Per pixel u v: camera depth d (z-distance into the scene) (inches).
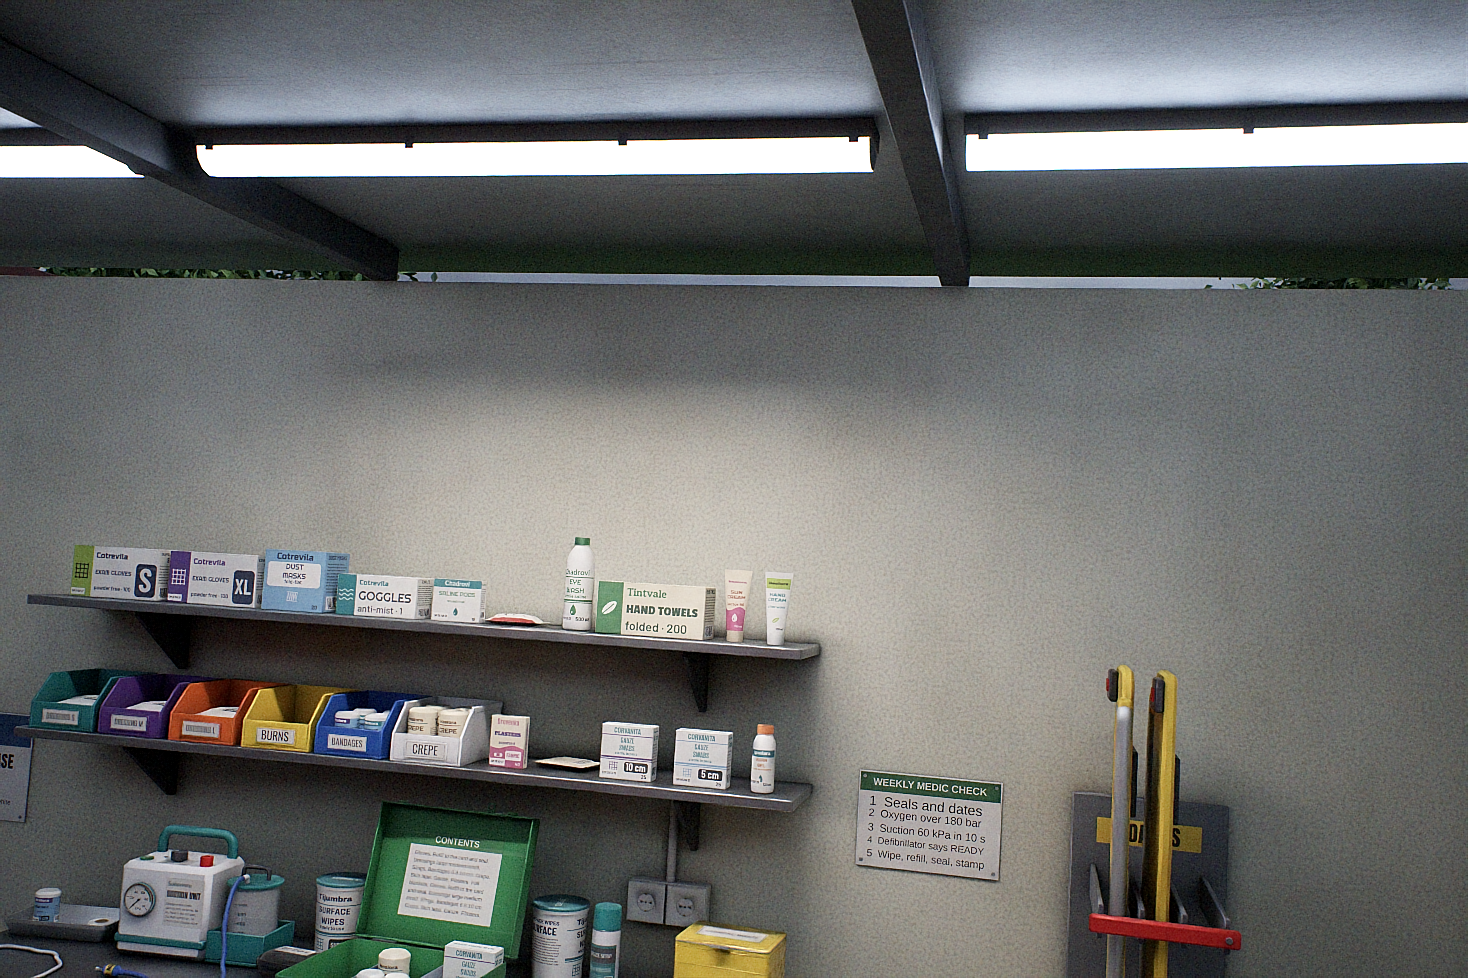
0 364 134.31
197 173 95.63
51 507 131.83
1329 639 104.73
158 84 84.23
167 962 113.19
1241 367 107.61
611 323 120.04
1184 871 104.82
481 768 110.56
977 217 102.87
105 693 120.06
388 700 121.24
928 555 112.17
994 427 111.68
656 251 120.26
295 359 126.98
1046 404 110.86
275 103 86.32
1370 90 73.46
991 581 110.85
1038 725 109.19
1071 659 108.97
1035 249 111.60
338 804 122.73
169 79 83.17
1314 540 105.47
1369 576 104.40
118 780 128.02
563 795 117.93
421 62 77.39
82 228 125.73
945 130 81.95
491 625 112.08
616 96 80.93
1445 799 102.15
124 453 130.43
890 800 111.27
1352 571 104.70
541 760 113.73
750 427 116.45
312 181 104.22
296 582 116.91
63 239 131.05
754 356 116.82
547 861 117.84
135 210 117.37
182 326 129.98
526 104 83.37
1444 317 104.52
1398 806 102.83
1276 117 76.61
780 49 72.16
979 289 112.78
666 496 117.73
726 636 109.70
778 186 97.69
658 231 112.99
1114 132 78.62
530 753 118.90
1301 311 106.89
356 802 122.35
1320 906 103.56
